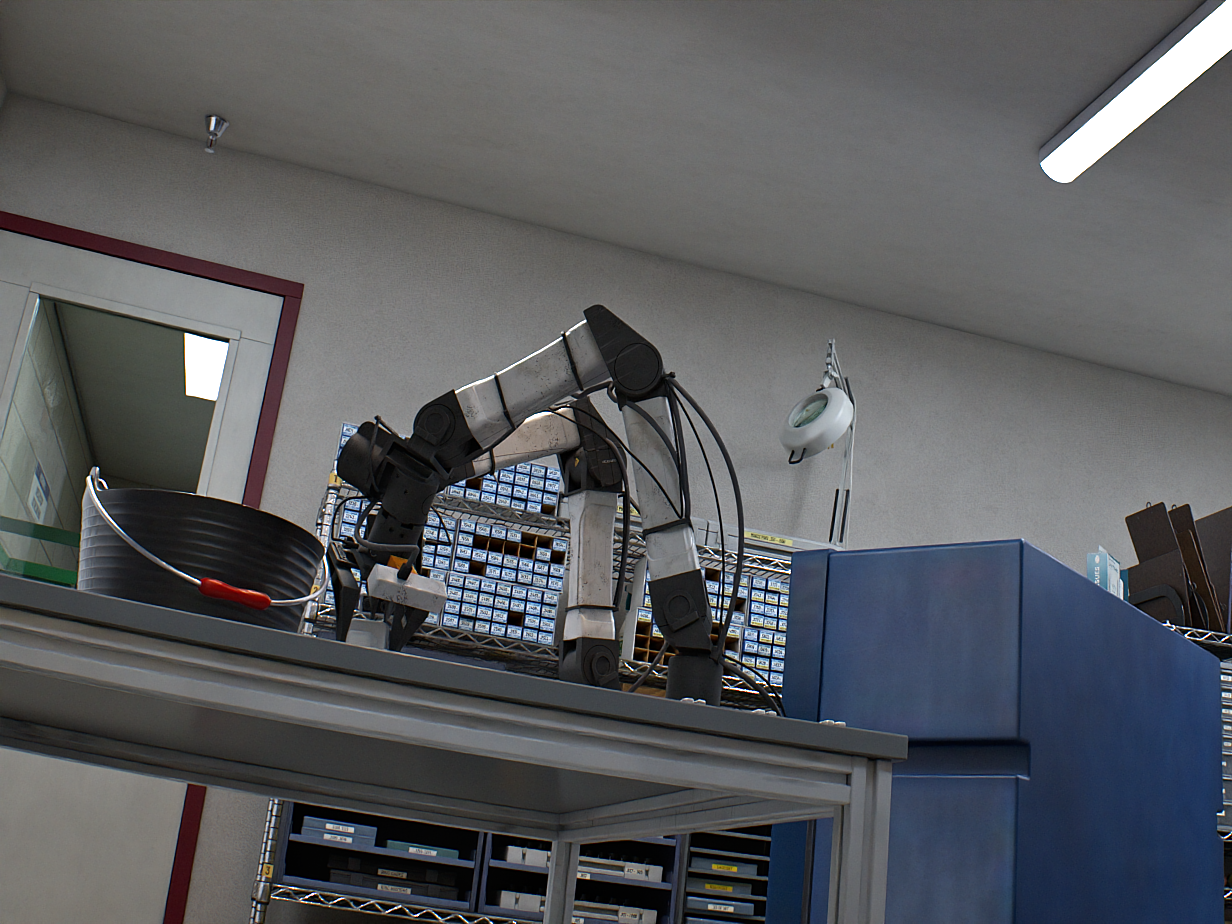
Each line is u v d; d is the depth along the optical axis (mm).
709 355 4914
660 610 1618
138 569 1757
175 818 3858
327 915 3905
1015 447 5197
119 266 4336
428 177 4632
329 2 3795
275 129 4447
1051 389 5337
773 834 2830
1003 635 2710
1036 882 2580
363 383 4476
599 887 3957
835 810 1284
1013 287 4922
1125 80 3704
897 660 2825
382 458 1723
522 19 3783
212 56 4094
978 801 2614
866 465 4970
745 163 4347
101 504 1803
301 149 4547
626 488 2106
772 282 5078
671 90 4023
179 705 1554
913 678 2790
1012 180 4275
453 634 3789
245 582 1799
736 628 3987
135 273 4346
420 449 1708
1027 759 2640
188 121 4455
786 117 4089
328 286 4545
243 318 4416
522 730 1194
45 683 1555
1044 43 3643
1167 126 3925
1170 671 3297
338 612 1703
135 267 4352
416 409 4505
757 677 3962
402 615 1728
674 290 4954
